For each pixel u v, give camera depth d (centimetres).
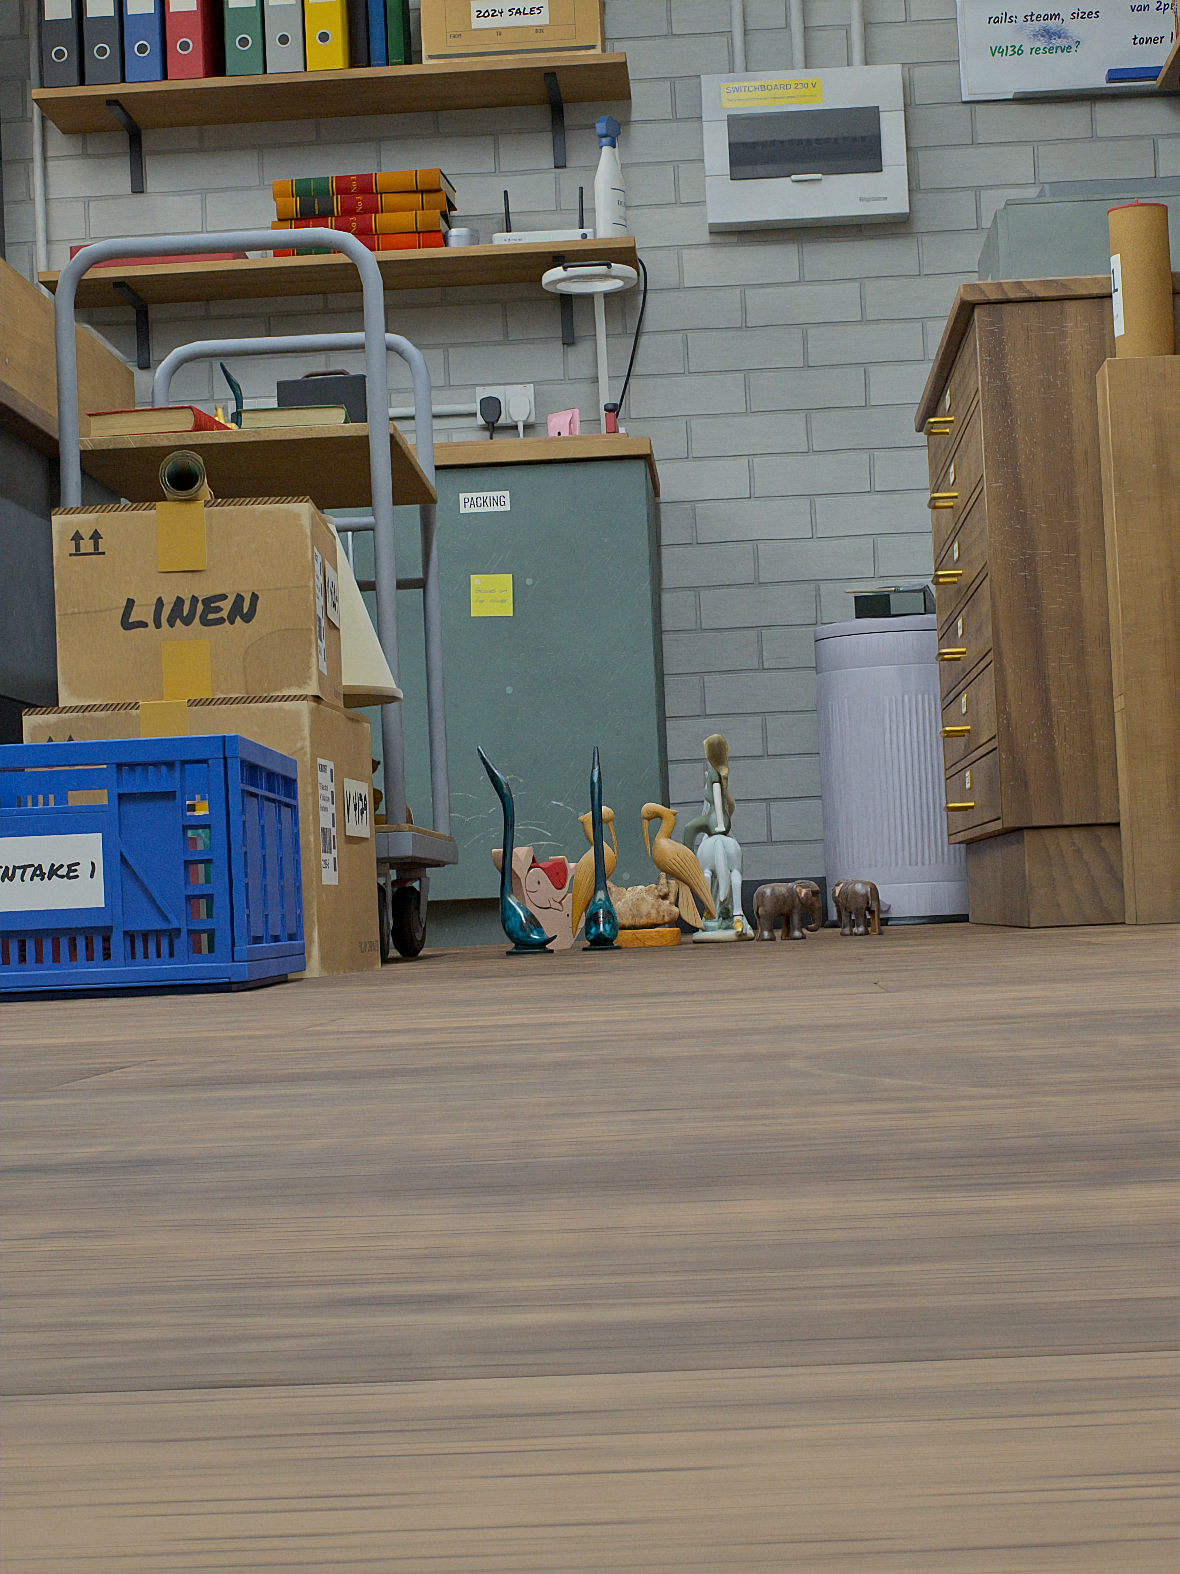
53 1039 158.0
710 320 624.6
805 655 621.2
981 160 622.8
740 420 623.5
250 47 602.3
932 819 571.8
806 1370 34.7
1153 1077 84.6
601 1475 28.8
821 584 621.5
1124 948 262.1
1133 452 417.0
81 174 632.5
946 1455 29.0
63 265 632.0
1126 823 420.4
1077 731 429.9
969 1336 36.6
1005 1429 30.2
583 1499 27.6
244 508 311.2
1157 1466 27.9
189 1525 27.2
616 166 602.2
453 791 562.7
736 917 440.4
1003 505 431.5
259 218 630.2
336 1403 33.8
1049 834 430.6
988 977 192.1
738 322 624.3
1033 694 430.4
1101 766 429.5
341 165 629.7
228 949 253.5
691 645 622.5
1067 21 621.4
